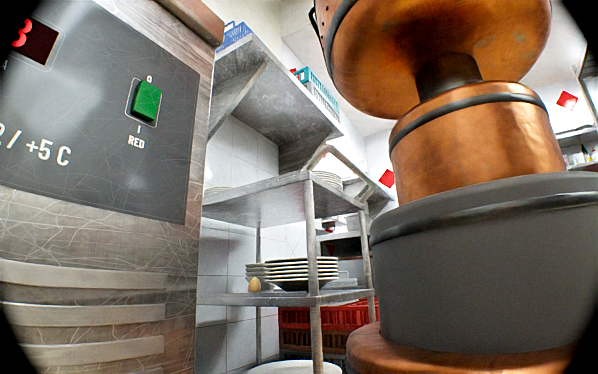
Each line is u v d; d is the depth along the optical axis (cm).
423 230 26.2
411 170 34.2
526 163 26.2
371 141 378.4
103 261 18.1
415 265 26.5
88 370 15.4
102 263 18.0
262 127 162.3
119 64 21.8
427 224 25.9
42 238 15.1
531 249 20.3
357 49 38.9
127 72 22.3
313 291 67.7
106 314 17.1
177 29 28.3
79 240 17.0
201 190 27.1
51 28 16.9
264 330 136.7
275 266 88.8
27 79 15.4
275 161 178.1
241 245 135.8
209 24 31.2
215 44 32.8
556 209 20.4
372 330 35.9
